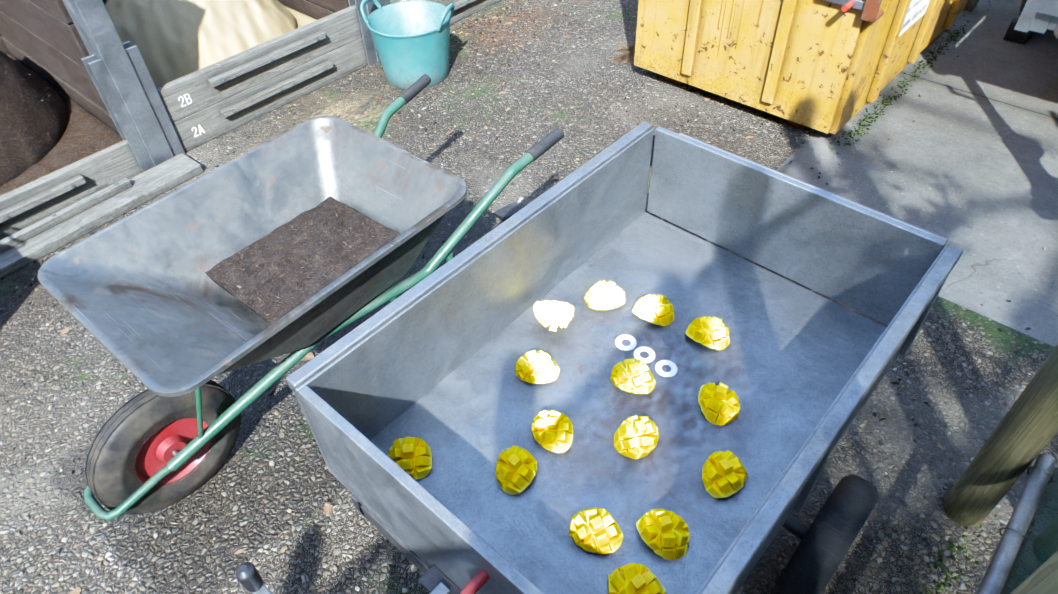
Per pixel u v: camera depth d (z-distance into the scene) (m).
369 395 1.412
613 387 1.561
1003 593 1.368
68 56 2.884
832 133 2.900
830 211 1.591
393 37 3.189
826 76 2.761
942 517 1.769
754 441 1.449
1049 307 2.257
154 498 1.770
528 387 1.570
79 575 1.746
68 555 1.784
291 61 3.277
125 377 2.194
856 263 1.620
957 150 2.888
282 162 2.000
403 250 1.762
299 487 1.897
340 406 1.358
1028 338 2.170
